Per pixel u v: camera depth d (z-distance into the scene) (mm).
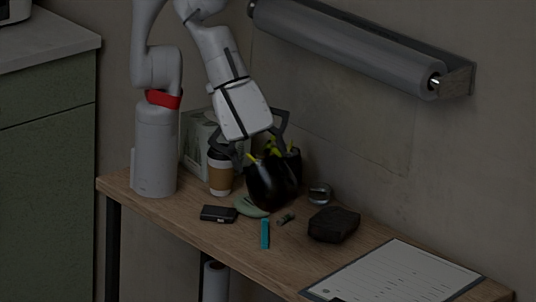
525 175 2901
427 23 2979
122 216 3914
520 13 2806
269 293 3561
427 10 2970
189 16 2896
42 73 3659
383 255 3068
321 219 3121
